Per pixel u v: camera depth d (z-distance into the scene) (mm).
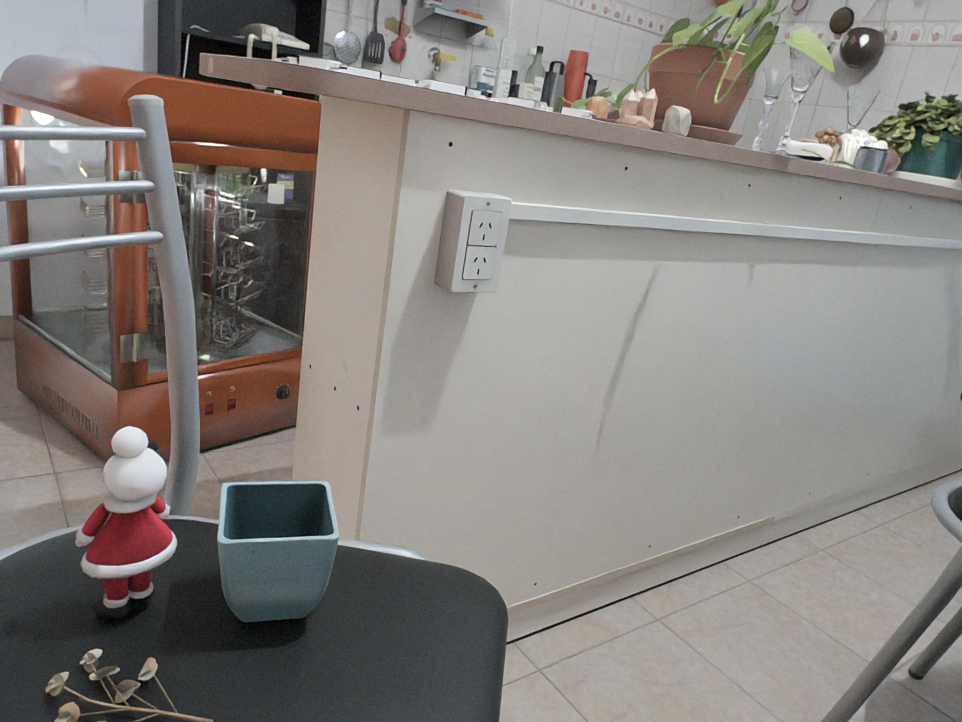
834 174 1265
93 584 574
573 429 1138
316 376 1039
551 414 1095
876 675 1029
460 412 984
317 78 699
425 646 568
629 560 1379
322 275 997
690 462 1379
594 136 918
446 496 1027
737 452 1471
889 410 1855
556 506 1185
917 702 1283
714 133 1133
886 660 1016
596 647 1287
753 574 1598
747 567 1622
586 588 1334
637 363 1172
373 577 639
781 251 1298
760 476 1569
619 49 3157
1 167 2033
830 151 1472
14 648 502
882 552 1789
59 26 1994
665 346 1200
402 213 821
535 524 1170
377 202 853
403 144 795
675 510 1411
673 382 1250
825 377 1578
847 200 1366
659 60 1148
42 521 1379
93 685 482
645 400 1222
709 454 1409
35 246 555
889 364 1751
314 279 1021
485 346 967
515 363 1011
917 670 1336
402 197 813
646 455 1283
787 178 1228
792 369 1479
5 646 502
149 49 2137
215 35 2037
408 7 2543
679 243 1124
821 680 1298
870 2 2649
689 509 1442
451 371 948
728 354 1320
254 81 742
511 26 2807
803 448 1642
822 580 1620
